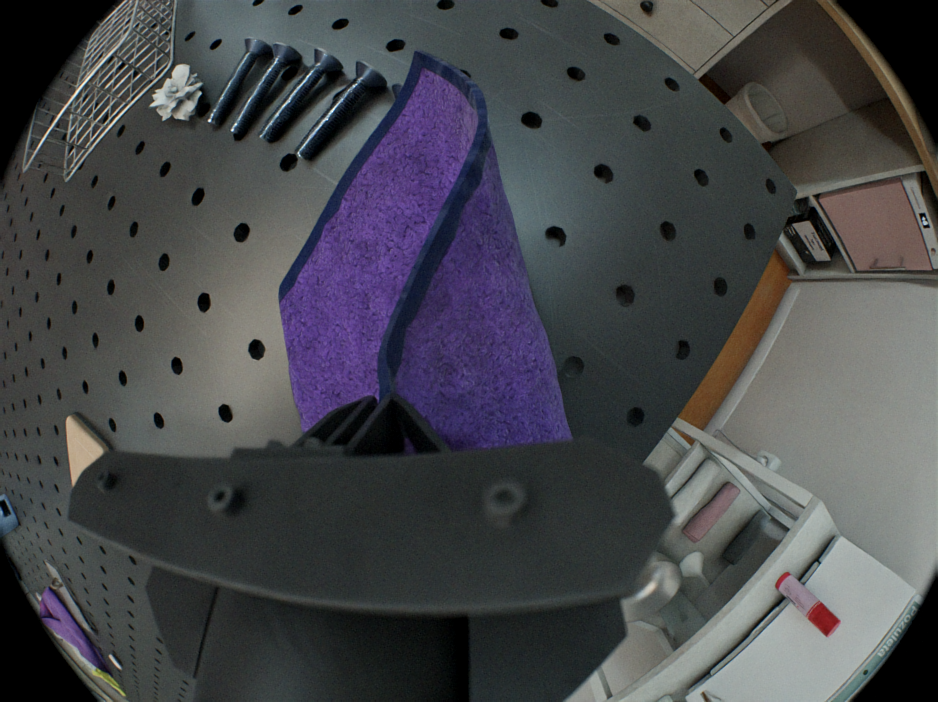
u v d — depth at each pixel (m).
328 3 0.159
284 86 0.169
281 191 0.181
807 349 0.865
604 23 0.168
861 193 0.495
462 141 0.157
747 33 0.414
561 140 0.182
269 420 0.199
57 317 0.179
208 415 0.198
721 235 0.192
